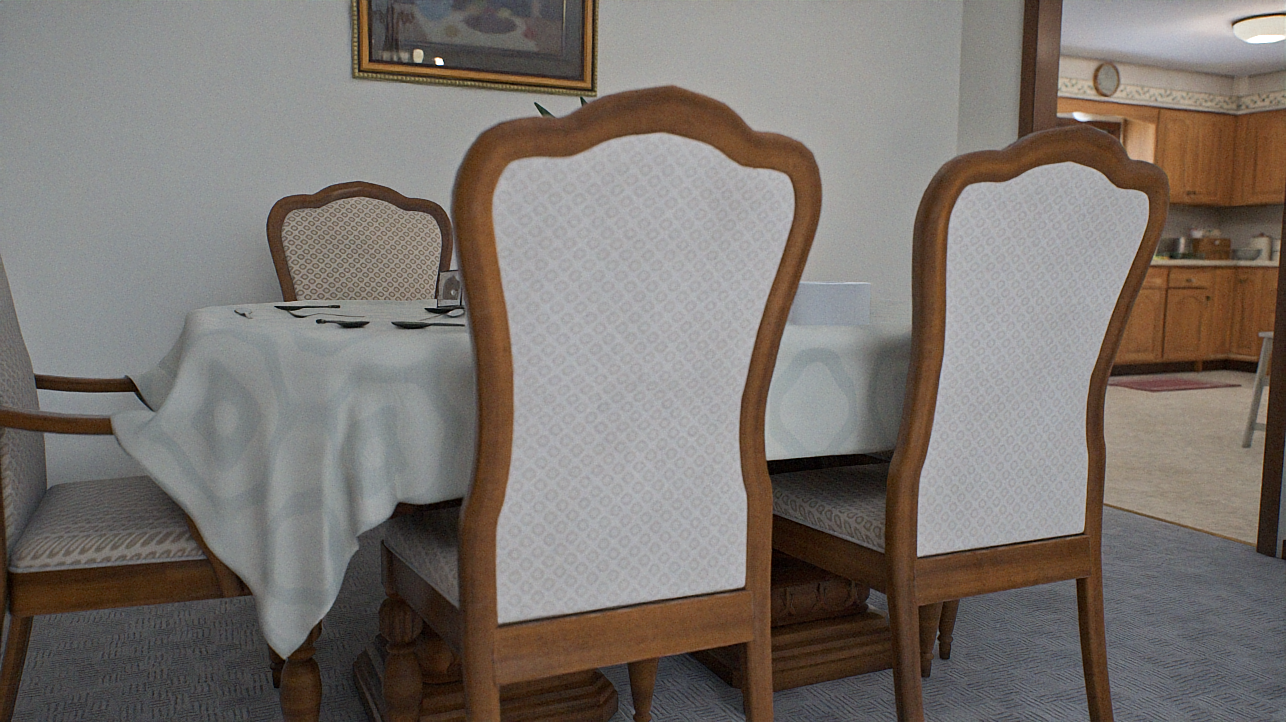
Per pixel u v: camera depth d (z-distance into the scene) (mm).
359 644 2300
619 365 1254
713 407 1336
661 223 1218
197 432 1439
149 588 1511
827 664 2119
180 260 3048
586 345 1228
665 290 1250
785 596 2143
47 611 1468
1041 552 1654
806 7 3868
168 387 1899
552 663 1277
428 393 1355
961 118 4211
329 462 1339
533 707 1859
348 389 1336
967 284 1478
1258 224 8561
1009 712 1985
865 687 2095
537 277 1176
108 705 1979
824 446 1632
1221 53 7407
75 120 2895
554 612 1284
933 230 1414
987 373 1549
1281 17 6193
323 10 3144
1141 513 3549
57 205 2899
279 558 1382
